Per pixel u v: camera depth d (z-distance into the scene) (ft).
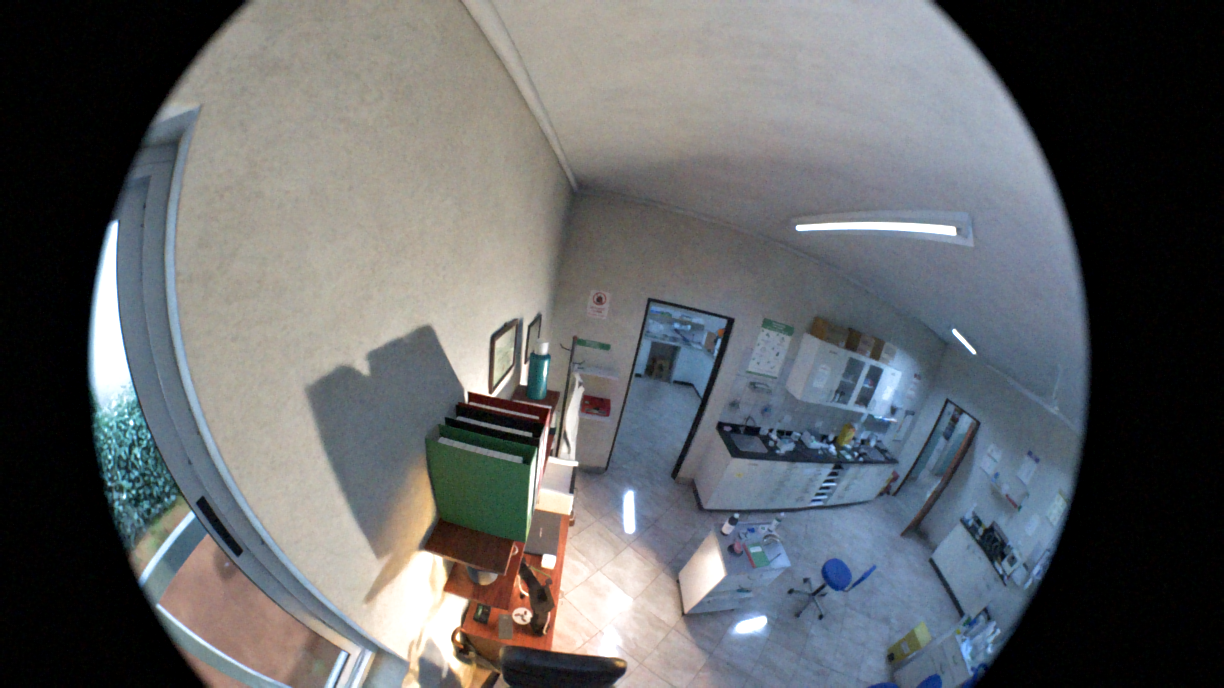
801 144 1.956
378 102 0.742
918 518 6.546
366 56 0.485
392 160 1.055
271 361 0.669
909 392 8.710
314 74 0.326
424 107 1.067
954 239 1.198
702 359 19.144
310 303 0.846
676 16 0.863
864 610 4.205
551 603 2.854
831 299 7.736
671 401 17.638
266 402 0.650
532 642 3.045
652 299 8.408
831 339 7.394
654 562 7.172
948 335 5.969
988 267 1.038
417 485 2.048
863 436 9.684
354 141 0.748
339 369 1.109
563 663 2.021
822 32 0.466
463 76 1.215
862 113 0.958
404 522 1.817
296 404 0.827
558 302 8.469
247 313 0.516
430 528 2.292
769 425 9.605
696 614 5.506
